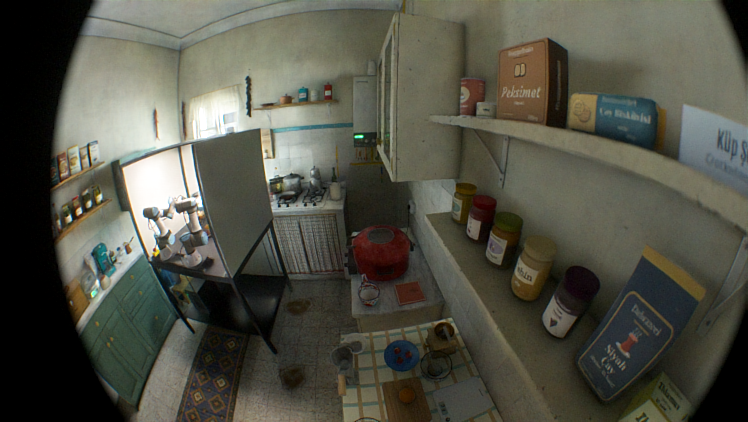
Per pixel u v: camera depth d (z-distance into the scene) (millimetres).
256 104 1902
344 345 674
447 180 1035
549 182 419
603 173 270
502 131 288
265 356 1119
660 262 102
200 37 1313
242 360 986
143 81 732
